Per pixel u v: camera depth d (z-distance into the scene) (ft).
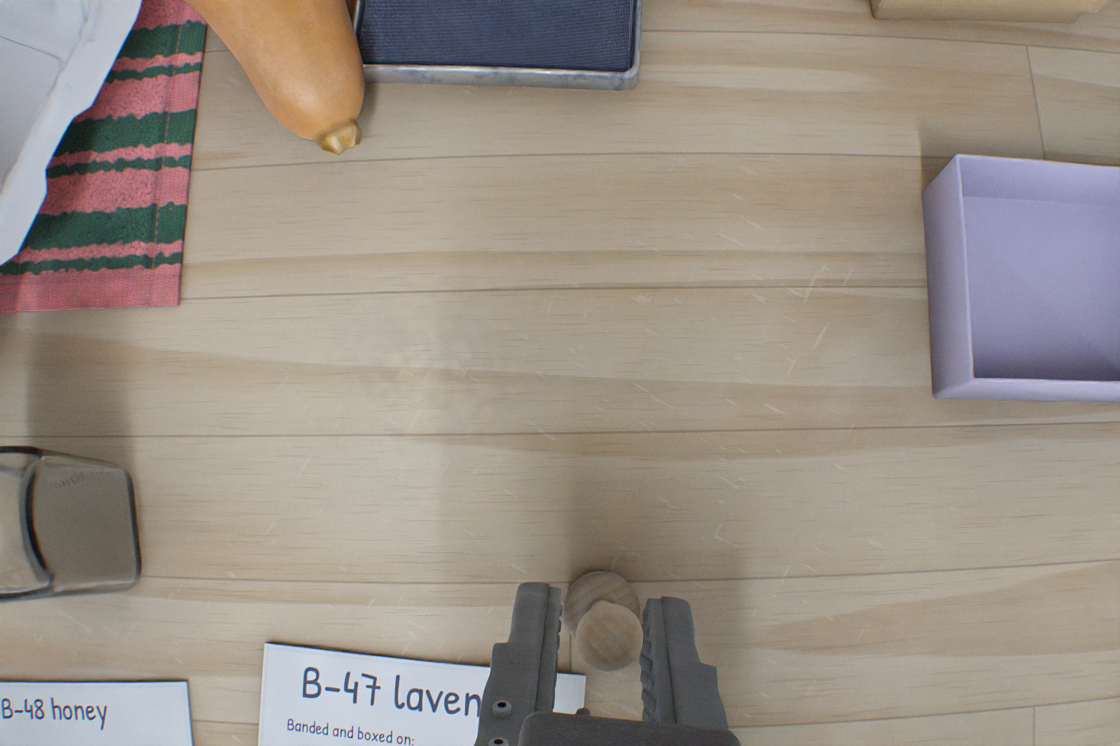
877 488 0.926
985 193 0.956
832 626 0.906
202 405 0.944
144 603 0.914
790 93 0.990
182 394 0.946
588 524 0.924
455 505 0.927
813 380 0.943
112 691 0.894
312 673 0.897
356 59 0.894
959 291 0.864
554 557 0.919
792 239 0.965
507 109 0.989
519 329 0.953
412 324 0.955
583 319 0.954
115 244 0.963
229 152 0.986
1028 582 0.910
